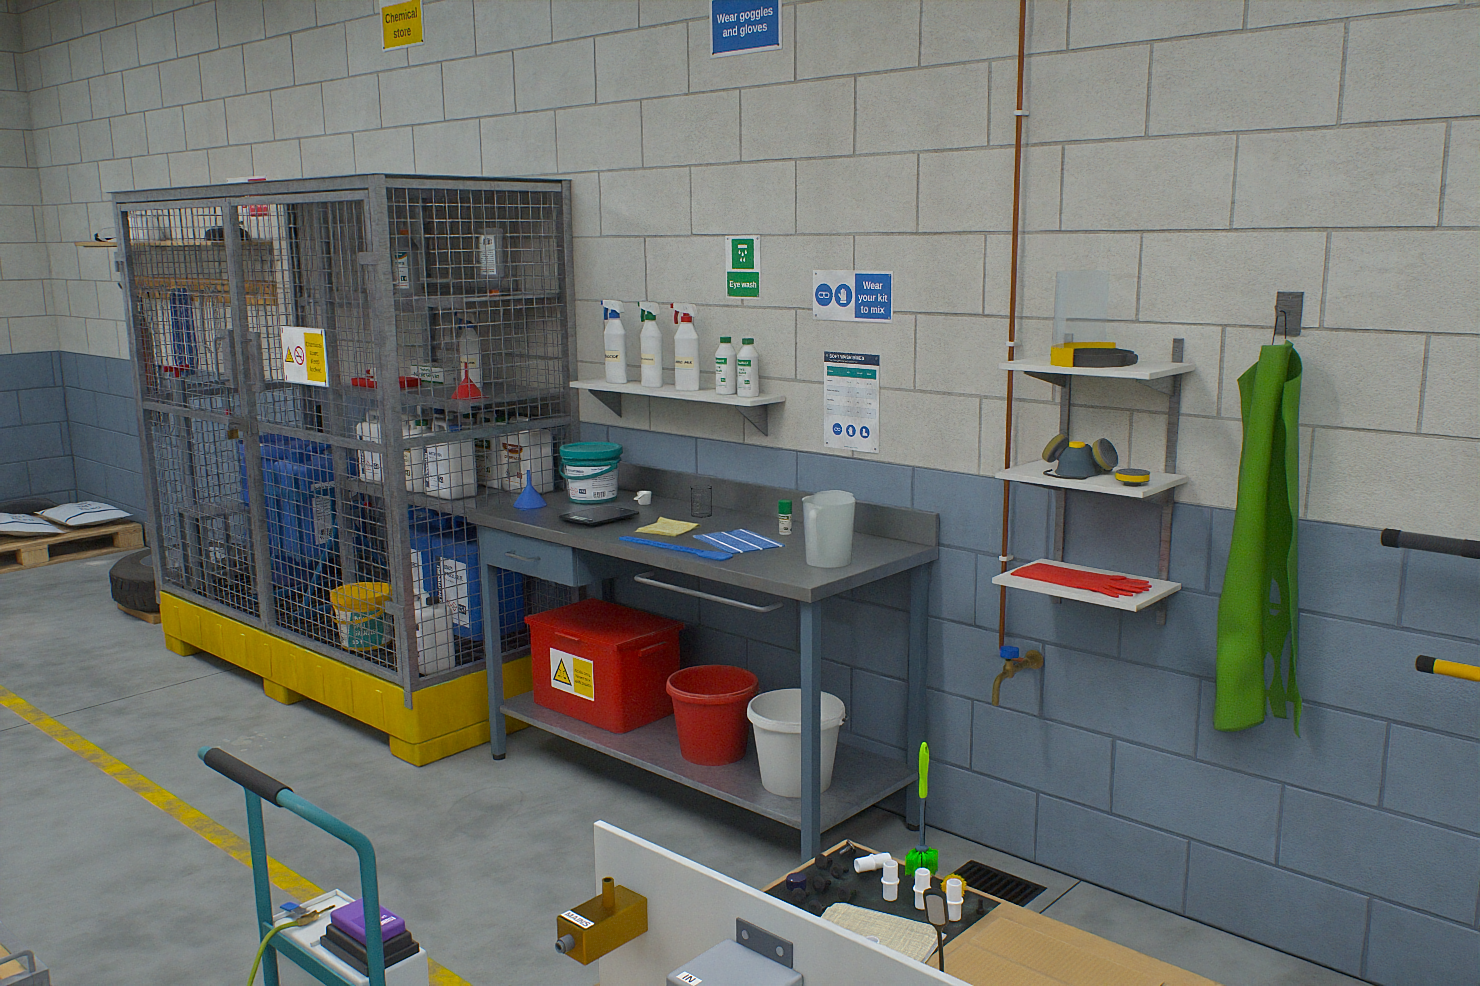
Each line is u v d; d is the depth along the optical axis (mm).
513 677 4648
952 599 3724
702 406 4285
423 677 4384
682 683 4031
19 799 4176
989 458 3562
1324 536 2981
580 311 4625
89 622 6108
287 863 3729
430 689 4379
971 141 3437
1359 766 3013
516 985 3109
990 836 3772
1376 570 2915
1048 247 3334
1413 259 2758
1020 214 3373
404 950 1827
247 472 4858
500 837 3876
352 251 5549
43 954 3266
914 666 3780
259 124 5934
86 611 6291
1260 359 2907
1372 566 2919
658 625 4259
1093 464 3171
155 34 6479
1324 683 3037
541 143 4619
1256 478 2948
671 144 4185
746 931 1383
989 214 3436
